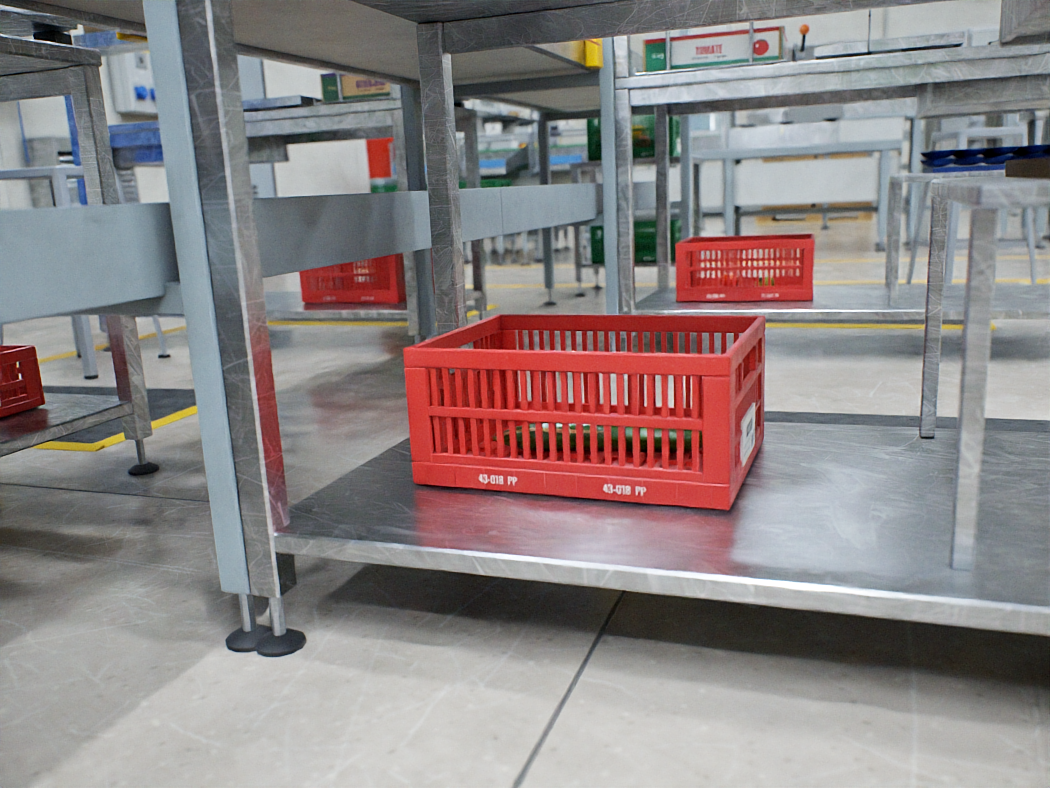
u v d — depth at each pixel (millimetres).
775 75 2387
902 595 802
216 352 990
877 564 865
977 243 775
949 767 800
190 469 1817
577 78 2563
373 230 1421
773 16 1236
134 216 950
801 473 1138
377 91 3034
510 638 1069
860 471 1135
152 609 1194
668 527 983
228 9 923
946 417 1884
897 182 2386
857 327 3065
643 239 4203
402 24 1782
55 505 1636
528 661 1015
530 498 1097
